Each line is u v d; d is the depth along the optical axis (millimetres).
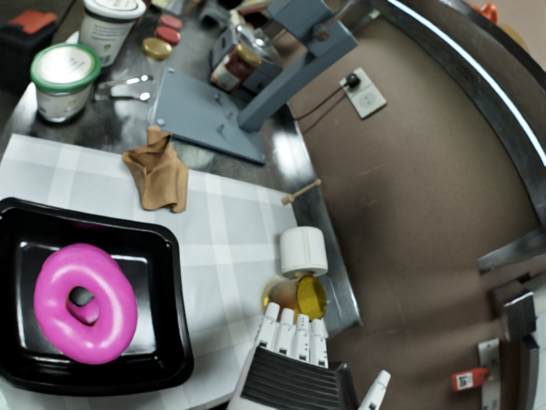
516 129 250
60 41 643
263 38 290
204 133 387
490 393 210
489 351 255
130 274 203
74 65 145
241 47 435
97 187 205
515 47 125
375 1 502
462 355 300
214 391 202
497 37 142
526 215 264
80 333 91
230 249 339
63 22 628
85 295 148
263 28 286
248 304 315
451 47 317
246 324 294
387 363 411
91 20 137
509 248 282
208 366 218
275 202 486
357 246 521
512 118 246
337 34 296
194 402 175
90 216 150
